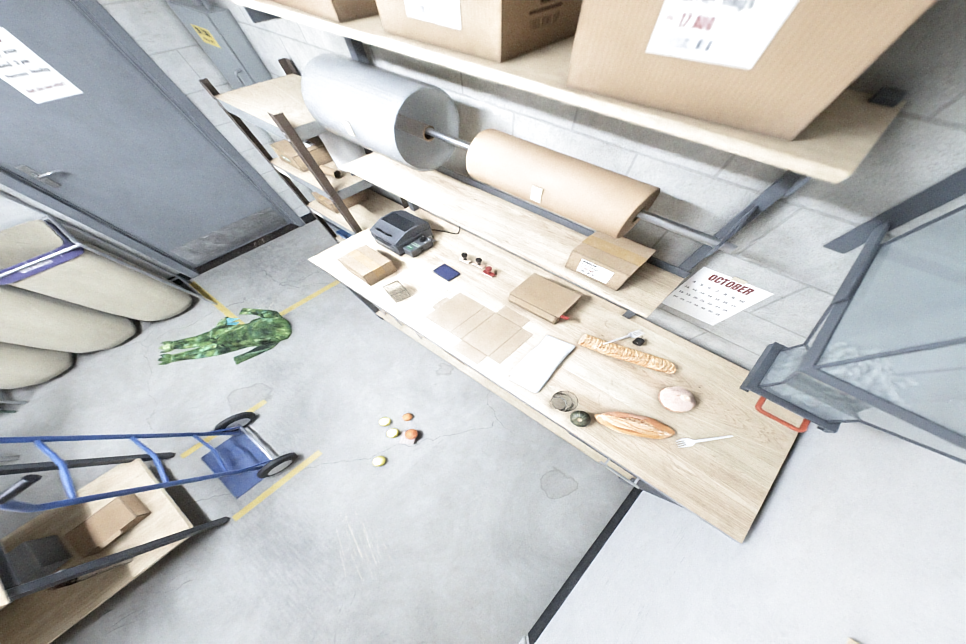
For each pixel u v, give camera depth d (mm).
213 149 2068
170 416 1896
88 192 1812
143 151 1847
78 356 2109
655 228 905
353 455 1784
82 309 1863
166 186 2037
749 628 747
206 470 1737
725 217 758
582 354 1209
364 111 787
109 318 1987
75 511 1454
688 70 376
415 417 1903
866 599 629
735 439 1042
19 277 1514
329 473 1733
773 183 603
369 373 2057
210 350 2127
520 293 1262
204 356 2102
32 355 1820
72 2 1355
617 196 611
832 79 324
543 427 1876
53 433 1838
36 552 1302
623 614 1070
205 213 2305
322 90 828
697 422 1071
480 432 1858
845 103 444
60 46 1419
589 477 1731
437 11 498
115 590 1303
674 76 388
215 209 2331
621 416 1020
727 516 923
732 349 1150
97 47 1487
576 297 1253
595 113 734
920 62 424
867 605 621
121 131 1731
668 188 782
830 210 622
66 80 1493
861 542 712
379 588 1470
